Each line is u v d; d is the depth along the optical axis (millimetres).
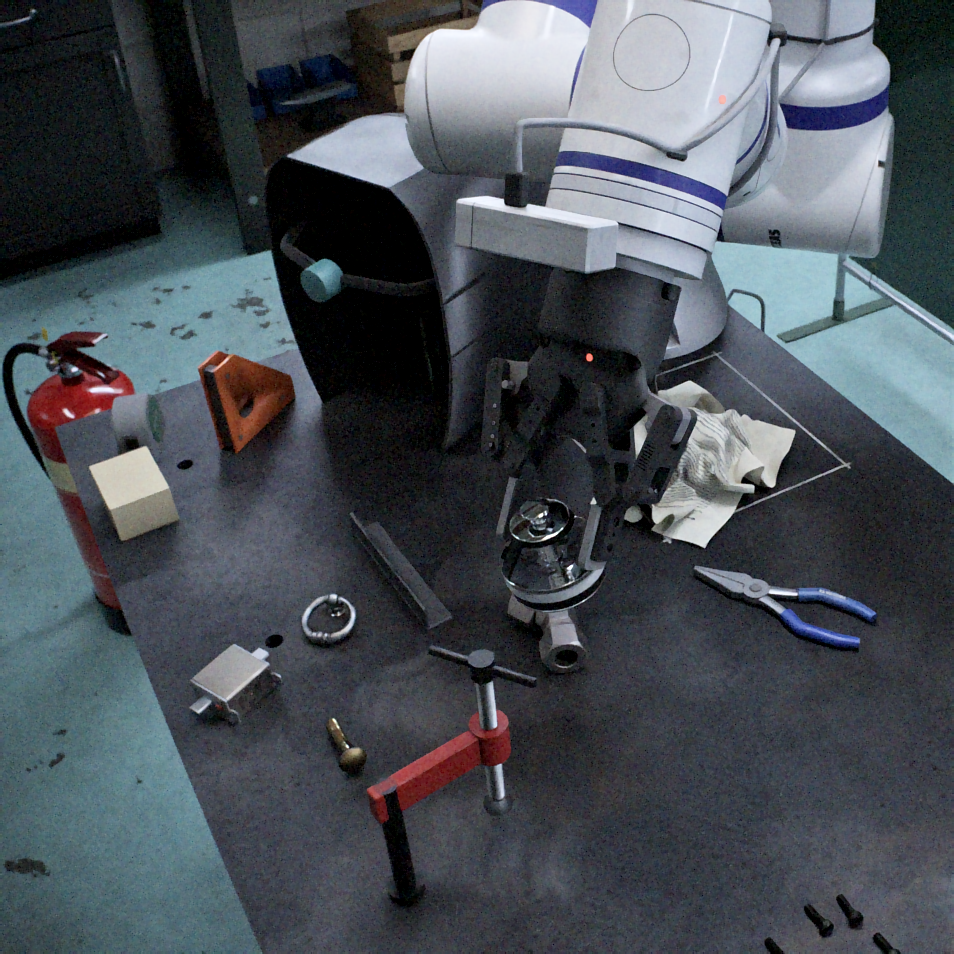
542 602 753
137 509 1217
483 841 963
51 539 2519
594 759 1026
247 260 3406
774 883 935
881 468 1320
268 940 893
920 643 1126
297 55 3897
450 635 1133
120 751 2099
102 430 1371
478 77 831
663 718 1060
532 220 655
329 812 982
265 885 929
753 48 714
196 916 1855
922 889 930
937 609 1159
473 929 903
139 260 3415
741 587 1167
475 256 1225
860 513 1264
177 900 1876
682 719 1059
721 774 1014
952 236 2678
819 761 1024
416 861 948
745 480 1304
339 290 1228
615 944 895
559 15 853
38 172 3198
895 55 2629
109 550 1218
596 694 1080
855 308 3193
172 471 1315
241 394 1324
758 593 1161
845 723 1055
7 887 1881
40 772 2059
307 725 1051
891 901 922
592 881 936
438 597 1171
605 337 713
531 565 769
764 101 780
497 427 767
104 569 2205
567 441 1355
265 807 985
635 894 928
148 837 1964
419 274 1492
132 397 1306
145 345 3080
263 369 1352
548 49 833
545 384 743
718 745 1037
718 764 1022
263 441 1355
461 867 945
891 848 958
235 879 932
